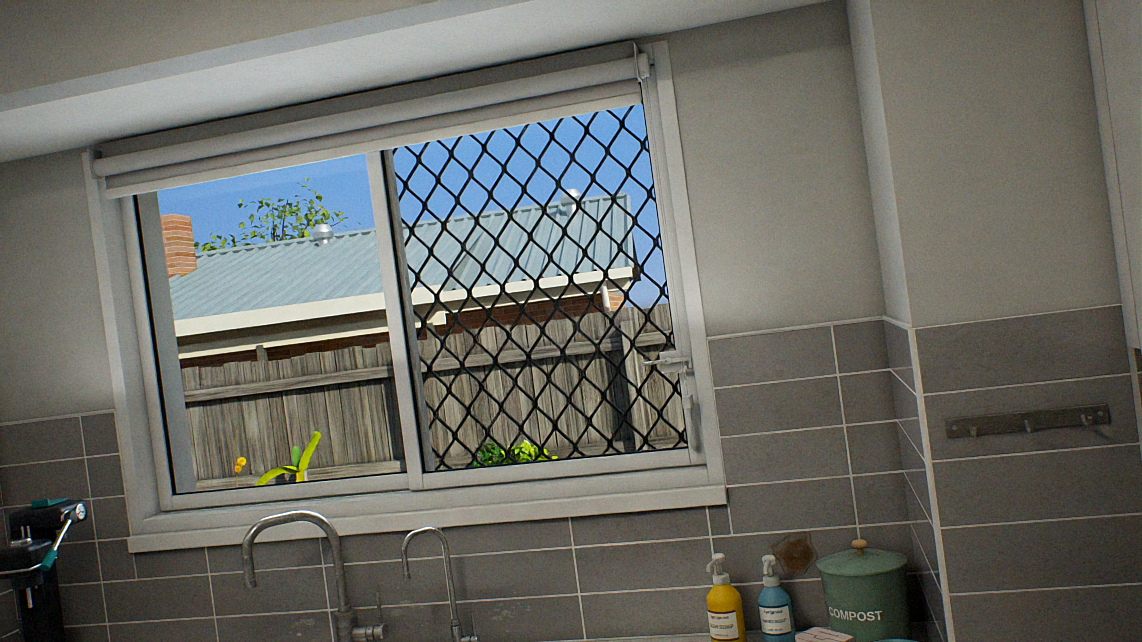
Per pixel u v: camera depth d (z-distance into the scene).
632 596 2.133
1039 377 1.487
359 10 1.727
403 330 2.281
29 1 1.881
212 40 1.795
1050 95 1.478
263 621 2.340
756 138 2.048
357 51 1.927
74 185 2.429
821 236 2.025
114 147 2.381
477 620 2.216
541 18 1.870
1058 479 1.486
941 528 1.527
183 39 1.808
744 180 2.057
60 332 2.452
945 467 1.522
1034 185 1.487
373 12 1.721
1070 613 1.488
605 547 2.143
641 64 2.044
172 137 2.344
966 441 1.514
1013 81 1.489
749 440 2.064
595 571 2.149
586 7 1.838
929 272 1.525
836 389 2.020
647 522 2.120
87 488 2.440
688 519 2.099
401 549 2.055
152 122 2.272
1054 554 1.490
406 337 2.285
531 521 2.179
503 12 1.803
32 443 2.472
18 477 2.485
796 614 2.054
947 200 1.516
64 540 2.459
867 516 2.014
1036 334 1.486
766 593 1.977
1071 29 1.468
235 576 2.353
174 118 2.261
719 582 1.985
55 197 2.442
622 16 1.925
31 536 2.199
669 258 2.084
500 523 2.196
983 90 1.499
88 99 2.015
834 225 2.018
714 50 2.062
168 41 1.815
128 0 1.832
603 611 2.149
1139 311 1.389
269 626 2.336
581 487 2.155
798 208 2.034
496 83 2.130
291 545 2.316
